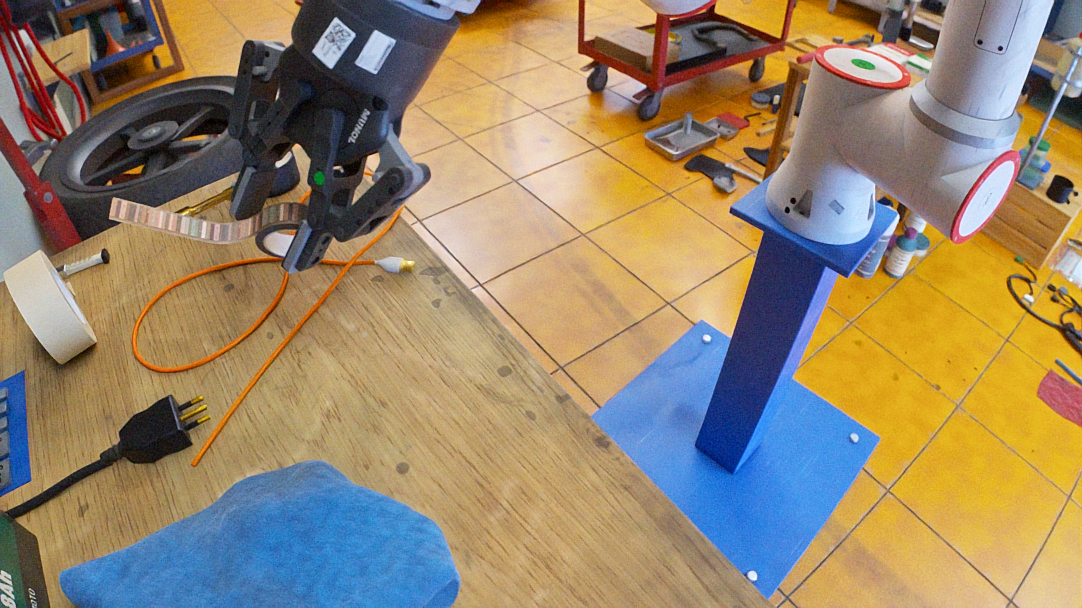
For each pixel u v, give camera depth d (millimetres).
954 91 475
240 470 353
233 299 461
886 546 1019
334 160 304
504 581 305
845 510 1080
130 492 339
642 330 1432
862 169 621
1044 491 1057
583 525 327
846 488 1101
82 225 1031
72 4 2259
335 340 429
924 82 521
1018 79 438
